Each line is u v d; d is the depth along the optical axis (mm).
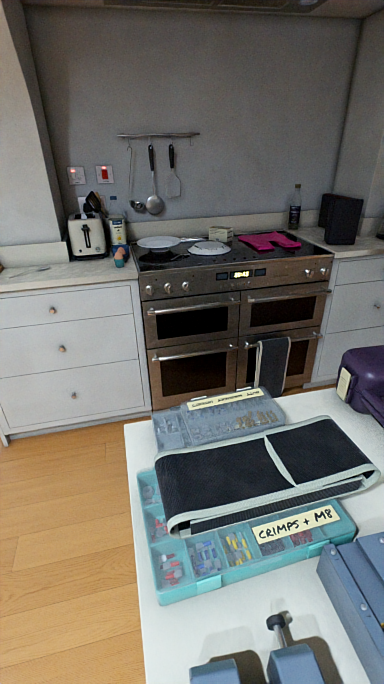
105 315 1635
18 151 1448
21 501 1585
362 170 1925
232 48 1724
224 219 2117
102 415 1924
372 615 356
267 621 378
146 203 1931
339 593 395
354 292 1899
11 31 1174
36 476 1704
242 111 1870
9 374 1673
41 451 1845
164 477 484
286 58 1796
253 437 552
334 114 1982
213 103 1821
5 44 1182
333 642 384
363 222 1952
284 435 549
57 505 1563
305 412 711
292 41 1766
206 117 1846
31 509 1549
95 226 1652
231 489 471
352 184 2018
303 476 482
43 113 1650
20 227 1591
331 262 1749
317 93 1909
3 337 1575
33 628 1164
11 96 1334
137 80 1701
